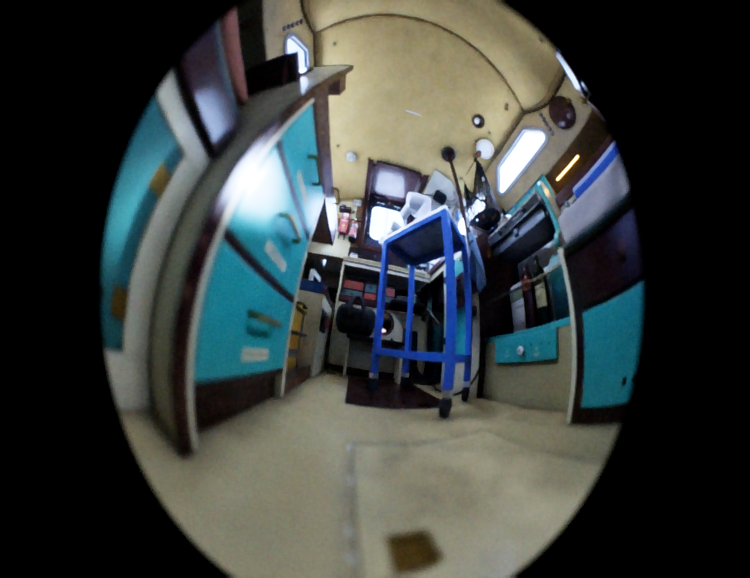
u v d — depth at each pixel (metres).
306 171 0.386
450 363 0.490
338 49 0.467
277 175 0.255
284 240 0.358
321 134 0.400
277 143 0.216
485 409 0.471
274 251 0.317
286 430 0.255
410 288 1.093
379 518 0.100
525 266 0.536
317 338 0.870
